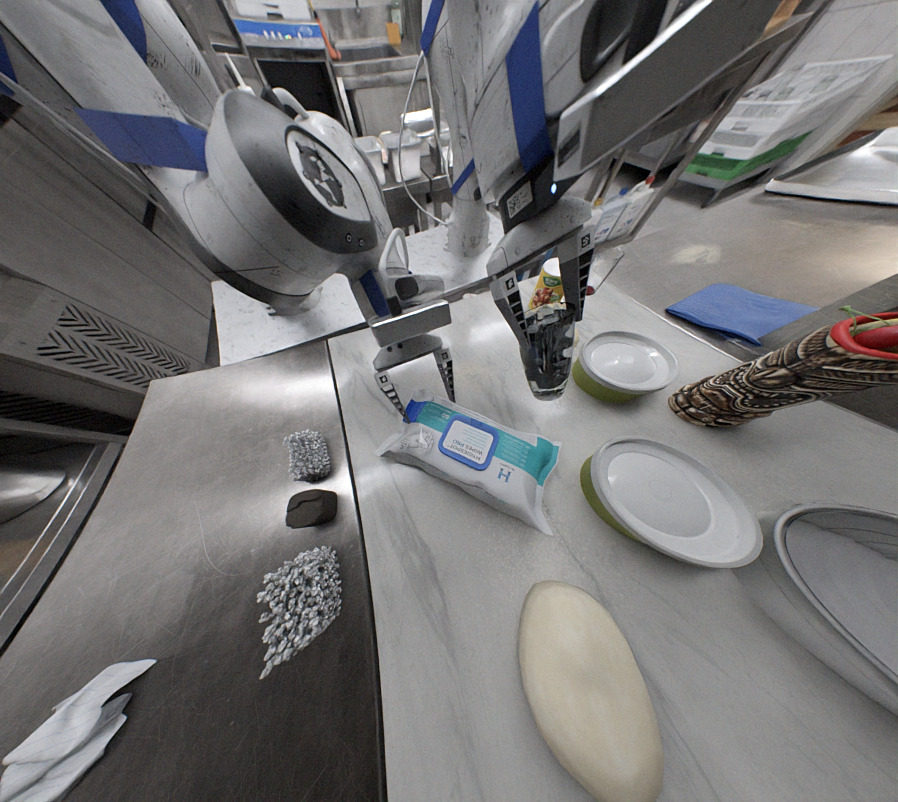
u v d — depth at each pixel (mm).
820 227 640
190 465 407
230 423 446
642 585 302
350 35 2416
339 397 467
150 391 490
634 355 418
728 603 298
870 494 356
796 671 280
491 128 202
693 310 530
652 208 1847
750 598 301
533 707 236
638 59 131
